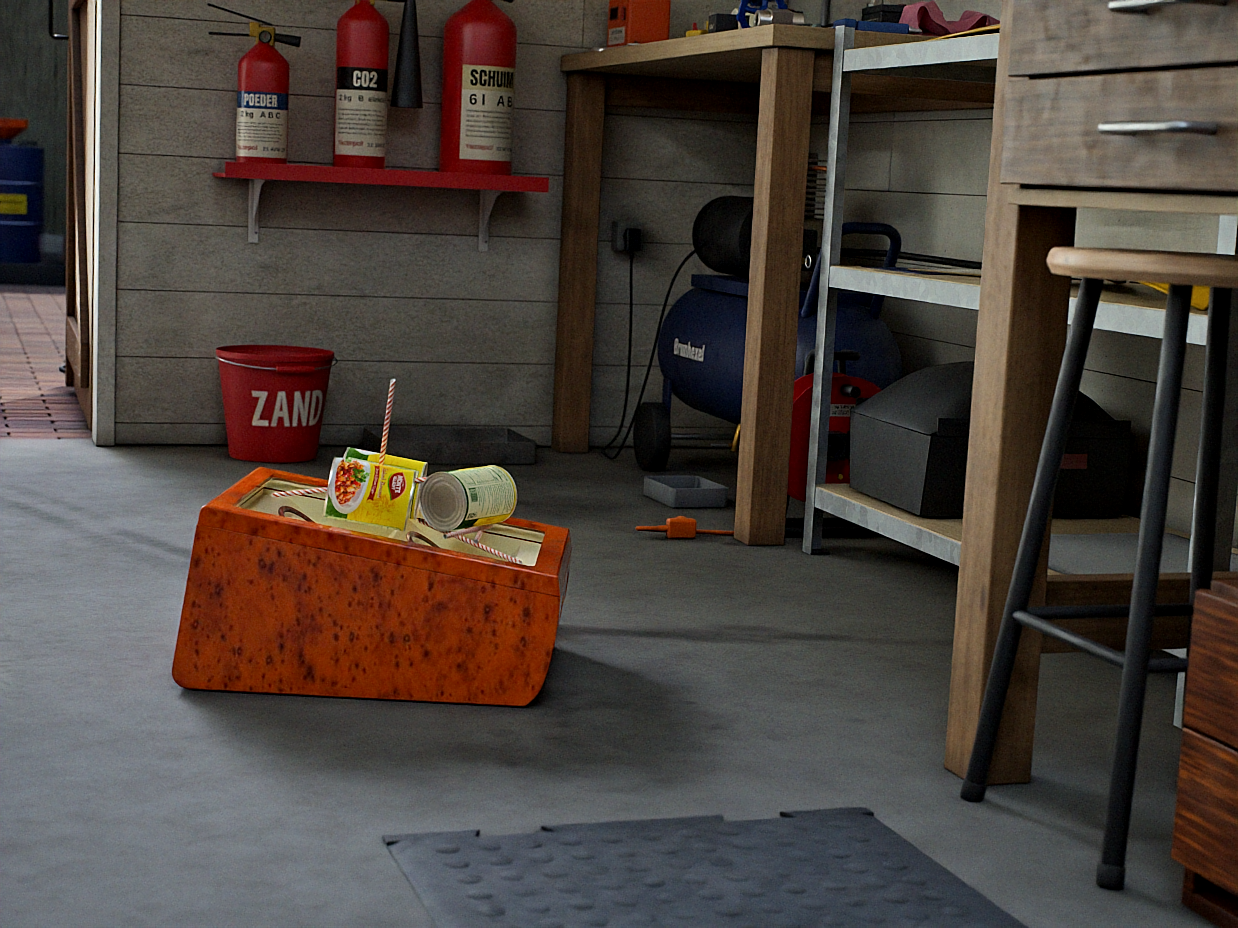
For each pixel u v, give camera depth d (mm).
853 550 3516
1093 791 2141
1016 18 1994
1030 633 2128
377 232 4453
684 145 4651
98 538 3281
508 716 2323
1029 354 2076
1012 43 2001
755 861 1848
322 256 4422
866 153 4279
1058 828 2009
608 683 2499
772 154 3410
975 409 2132
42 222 9694
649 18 4386
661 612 2929
